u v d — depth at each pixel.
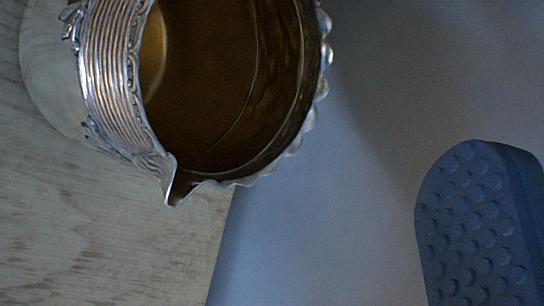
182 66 0.340
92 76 0.258
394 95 0.397
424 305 0.364
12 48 0.297
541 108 0.346
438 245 0.147
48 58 0.274
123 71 0.245
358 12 0.422
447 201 0.149
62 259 0.324
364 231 0.393
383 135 0.397
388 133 0.395
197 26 0.333
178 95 0.338
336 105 0.420
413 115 0.388
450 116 0.374
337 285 0.397
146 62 0.337
